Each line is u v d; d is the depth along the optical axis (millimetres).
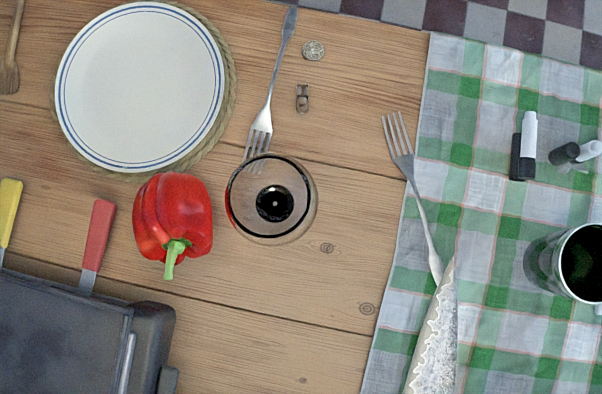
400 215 688
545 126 695
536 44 1482
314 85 706
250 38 713
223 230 690
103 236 645
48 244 692
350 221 689
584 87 698
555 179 689
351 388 671
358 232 688
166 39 702
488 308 676
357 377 672
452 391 656
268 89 706
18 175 701
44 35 718
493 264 681
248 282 684
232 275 685
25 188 699
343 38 711
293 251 687
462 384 667
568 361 665
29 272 689
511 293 677
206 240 627
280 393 671
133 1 716
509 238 684
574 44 1481
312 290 682
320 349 676
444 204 689
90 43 698
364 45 710
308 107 703
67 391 576
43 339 582
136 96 696
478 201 688
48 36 718
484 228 685
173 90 696
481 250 683
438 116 698
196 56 697
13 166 702
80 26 718
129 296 684
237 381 673
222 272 686
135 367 596
